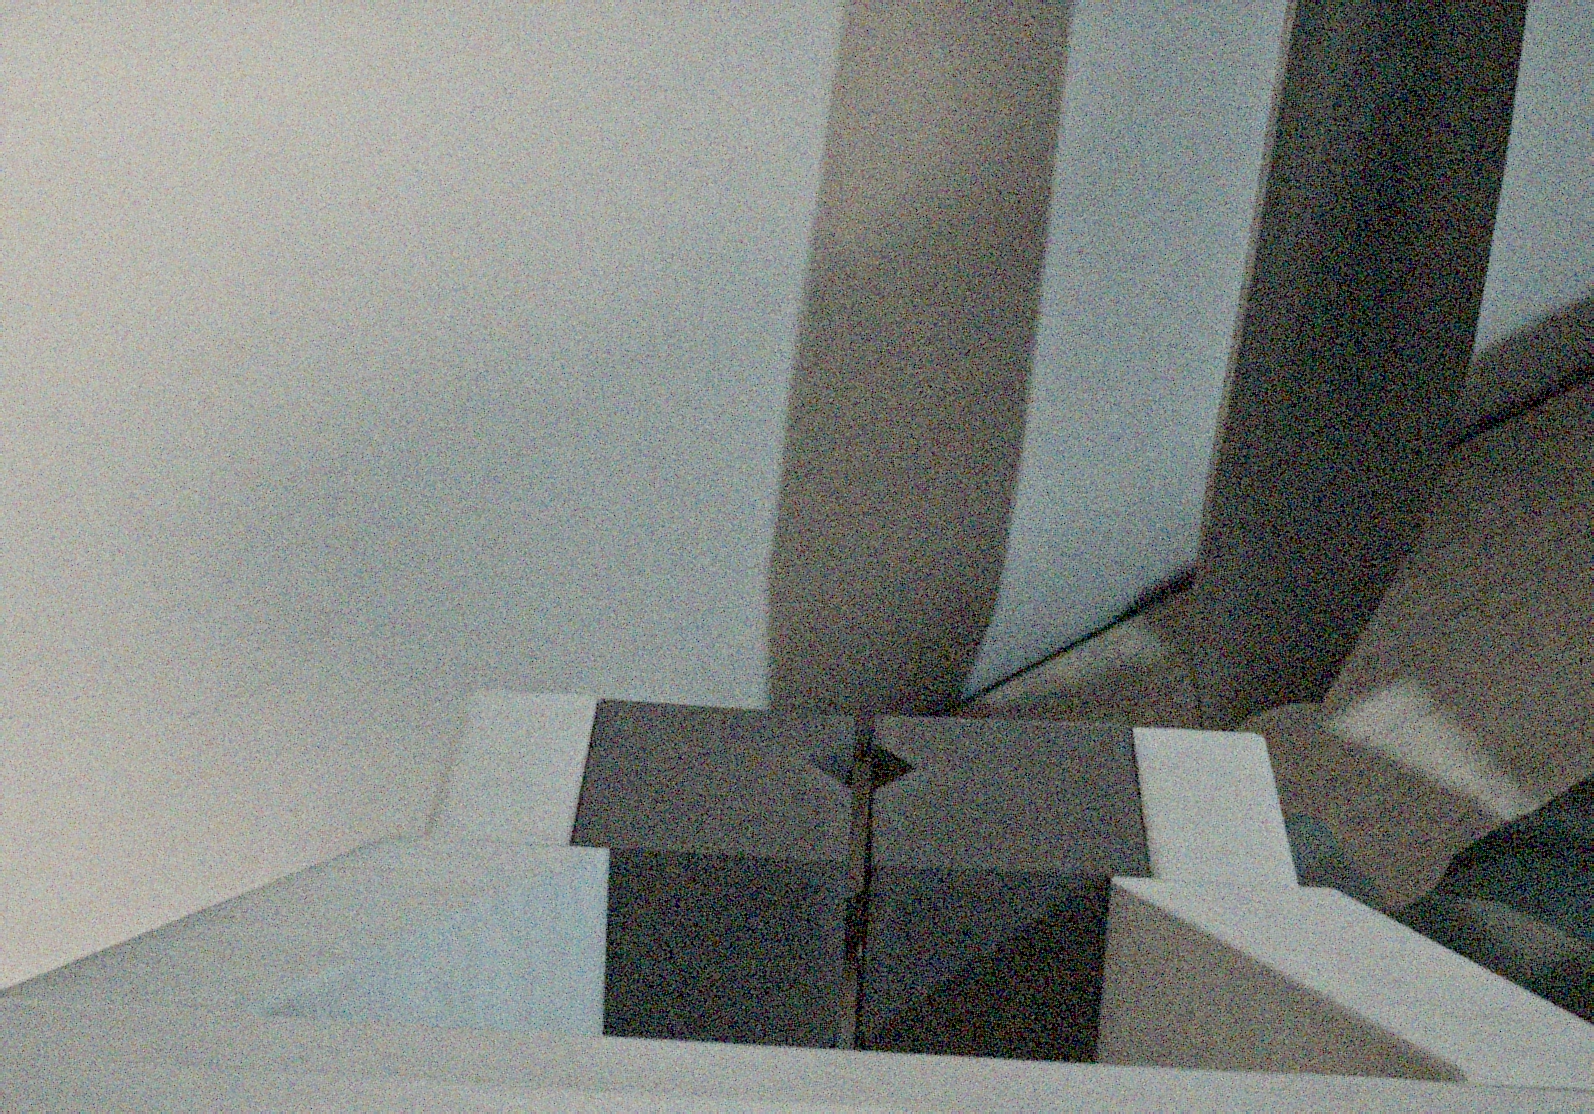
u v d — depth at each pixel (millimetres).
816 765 145
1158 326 591
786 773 144
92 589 492
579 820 138
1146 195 561
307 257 466
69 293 447
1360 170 498
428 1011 128
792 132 502
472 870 133
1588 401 680
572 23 461
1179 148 557
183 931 126
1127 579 648
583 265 498
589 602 560
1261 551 556
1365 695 646
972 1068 103
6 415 457
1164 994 134
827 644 608
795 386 548
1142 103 543
